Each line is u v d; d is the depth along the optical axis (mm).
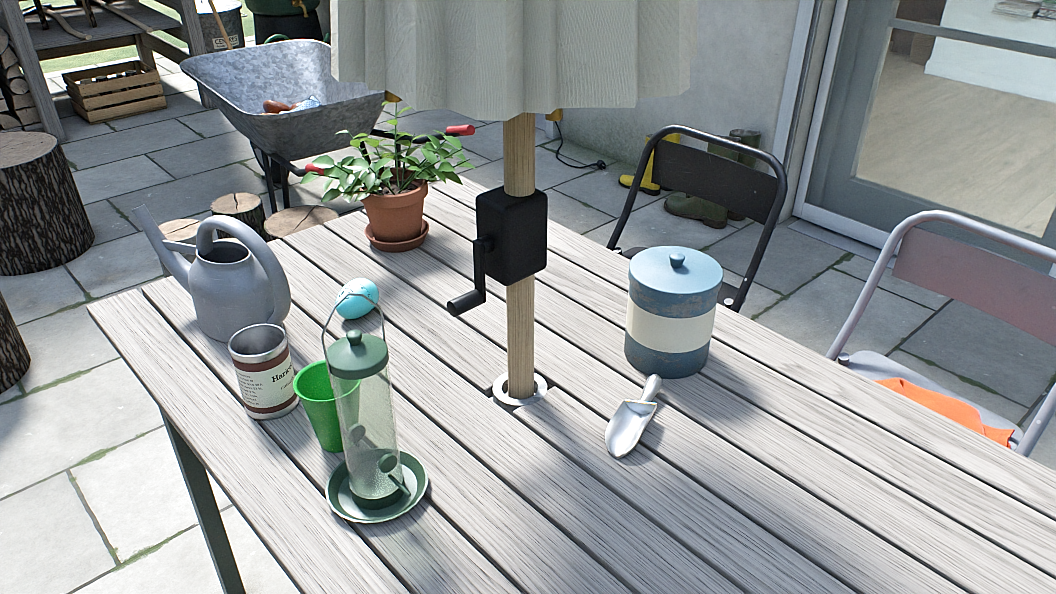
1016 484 956
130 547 1765
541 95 686
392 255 1424
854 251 2936
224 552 1554
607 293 1319
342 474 953
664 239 3017
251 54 3198
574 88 698
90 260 2853
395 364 1150
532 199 918
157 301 1290
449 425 1039
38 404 2177
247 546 1769
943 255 1512
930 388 1554
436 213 1569
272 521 900
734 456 993
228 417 1050
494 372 1136
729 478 961
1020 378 2303
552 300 1300
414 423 1042
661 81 728
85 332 2471
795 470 973
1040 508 924
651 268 1089
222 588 1630
